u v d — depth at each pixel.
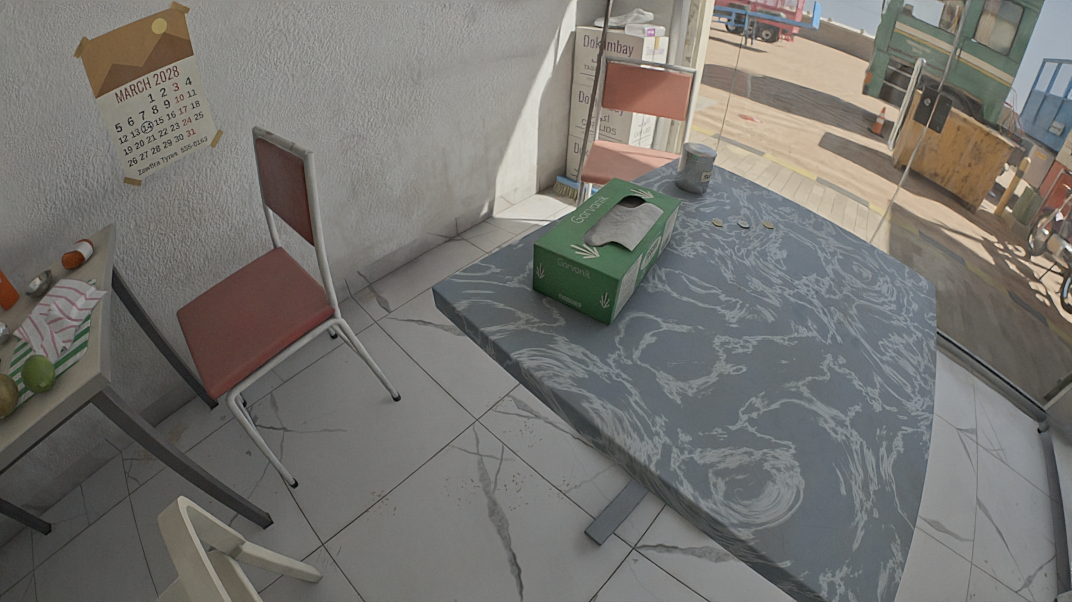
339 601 0.770
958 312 1.592
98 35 0.471
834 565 0.258
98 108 0.562
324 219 1.323
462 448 1.129
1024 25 2.067
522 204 2.134
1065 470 0.665
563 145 2.183
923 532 0.804
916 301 0.530
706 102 4.065
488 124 1.694
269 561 0.587
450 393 1.269
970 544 0.717
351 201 1.376
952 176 2.786
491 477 1.066
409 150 1.459
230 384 0.716
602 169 1.418
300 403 1.201
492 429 1.180
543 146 2.058
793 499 0.314
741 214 0.695
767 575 0.285
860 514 0.290
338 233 1.399
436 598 0.809
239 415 0.759
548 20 1.595
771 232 0.656
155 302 0.925
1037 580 0.518
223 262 1.079
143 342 0.928
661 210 0.539
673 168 0.825
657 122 2.026
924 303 0.527
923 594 0.657
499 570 0.874
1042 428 0.922
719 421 0.384
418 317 1.512
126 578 0.640
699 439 0.369
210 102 0.816
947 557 0.715
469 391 1.278
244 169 1.001
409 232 1.674
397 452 1.106
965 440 1.016
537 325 0.480
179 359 0.975
